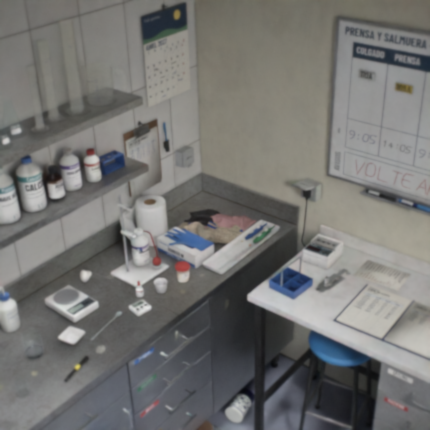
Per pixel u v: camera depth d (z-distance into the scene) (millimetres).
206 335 3094
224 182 3637
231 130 3480
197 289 3010
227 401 3457
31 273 2974
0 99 2604
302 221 3439
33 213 2705
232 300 3183
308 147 3222
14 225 2631
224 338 3235
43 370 2602
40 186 2681
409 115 2810
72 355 2669
